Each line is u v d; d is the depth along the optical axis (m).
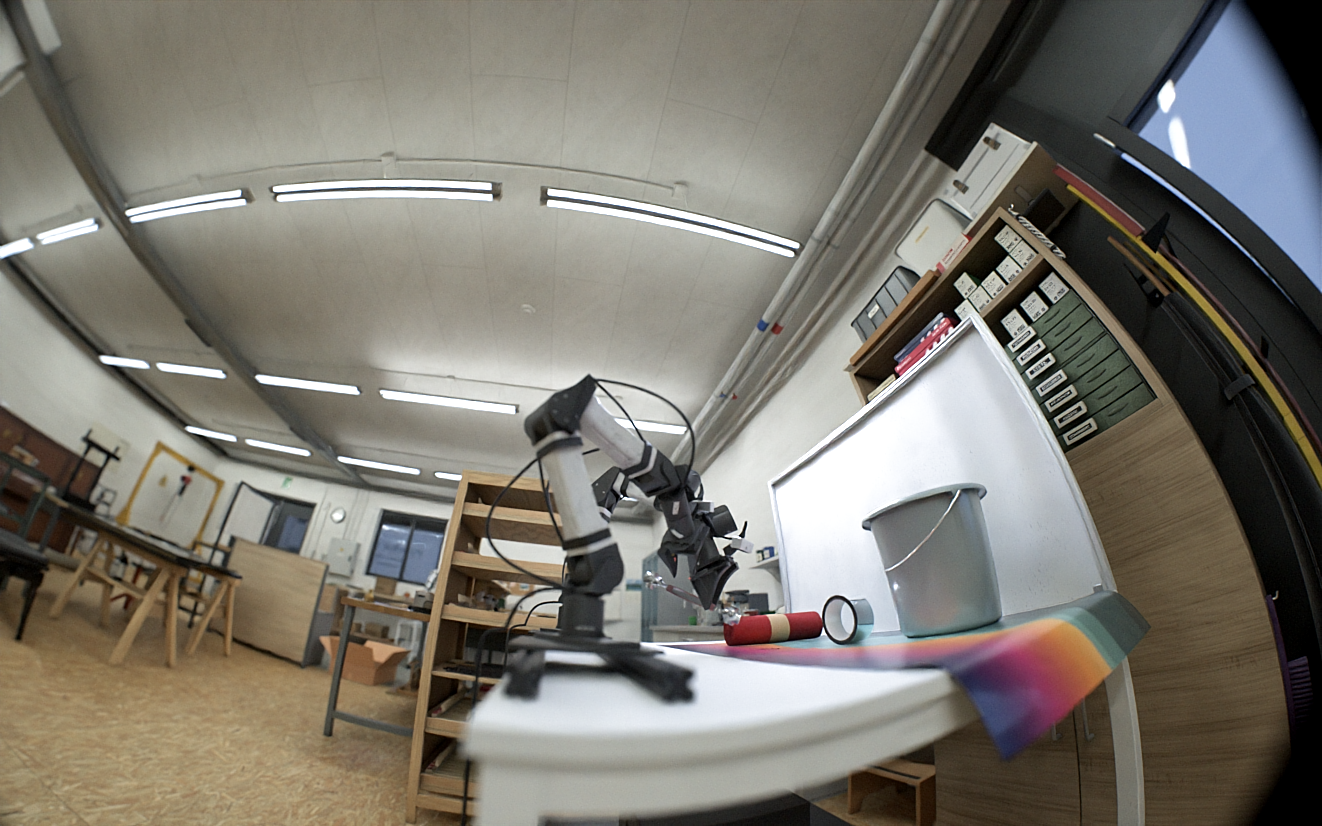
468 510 1.567
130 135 0.944
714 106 1.405
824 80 1.206
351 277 2.314
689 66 1.252
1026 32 0.612
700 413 3.605
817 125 1.403
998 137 0.706
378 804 0.870
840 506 1.144
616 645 0.392
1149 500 0.329
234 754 0.775
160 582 1.226
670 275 2.341
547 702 0.239
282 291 2.359
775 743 0.181
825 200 1.755
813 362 2.452
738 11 1.013
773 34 1.074
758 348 2.752
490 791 0.151
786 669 0.399
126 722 0.528
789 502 1.465
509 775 0.158
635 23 1.100
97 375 2.645
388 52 1.115
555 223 2.031
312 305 2.525
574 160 1.691
